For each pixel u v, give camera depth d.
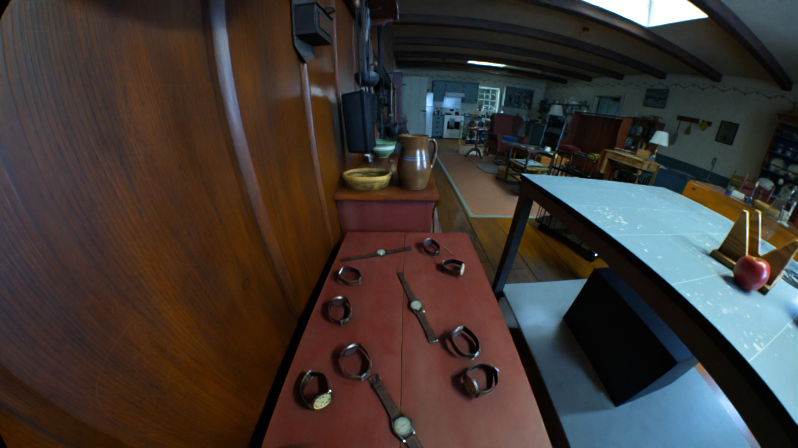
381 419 0.297
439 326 0.461
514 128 4.797
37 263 0.060
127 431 0.098
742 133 1.727
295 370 0.357
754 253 0.260
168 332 0.175
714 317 0.180
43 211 0.065
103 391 0.091
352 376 0.347
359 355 0.396
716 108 2.088
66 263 0.082
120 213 0.132
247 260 0.328
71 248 0.087
